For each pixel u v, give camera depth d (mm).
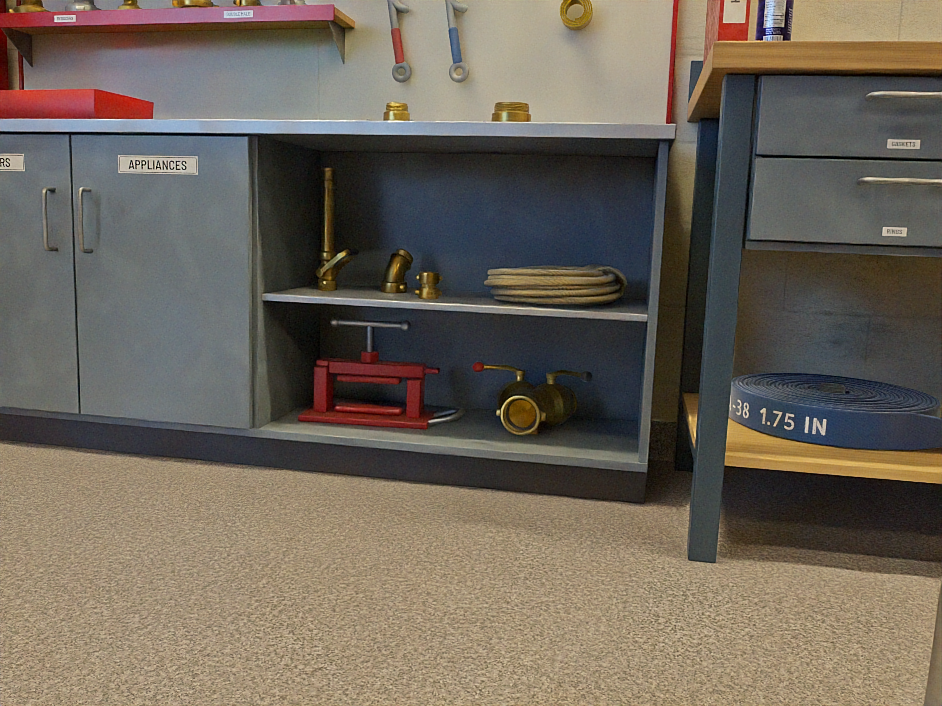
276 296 1871
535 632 1201
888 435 1507
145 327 1904
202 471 1897
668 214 2041
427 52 2081
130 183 1861
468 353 2171
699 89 1590
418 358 2201
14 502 1650
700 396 1443
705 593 1348
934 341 1958
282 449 1932
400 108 1815
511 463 1825
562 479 1807
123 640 1135
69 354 1955
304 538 1523
